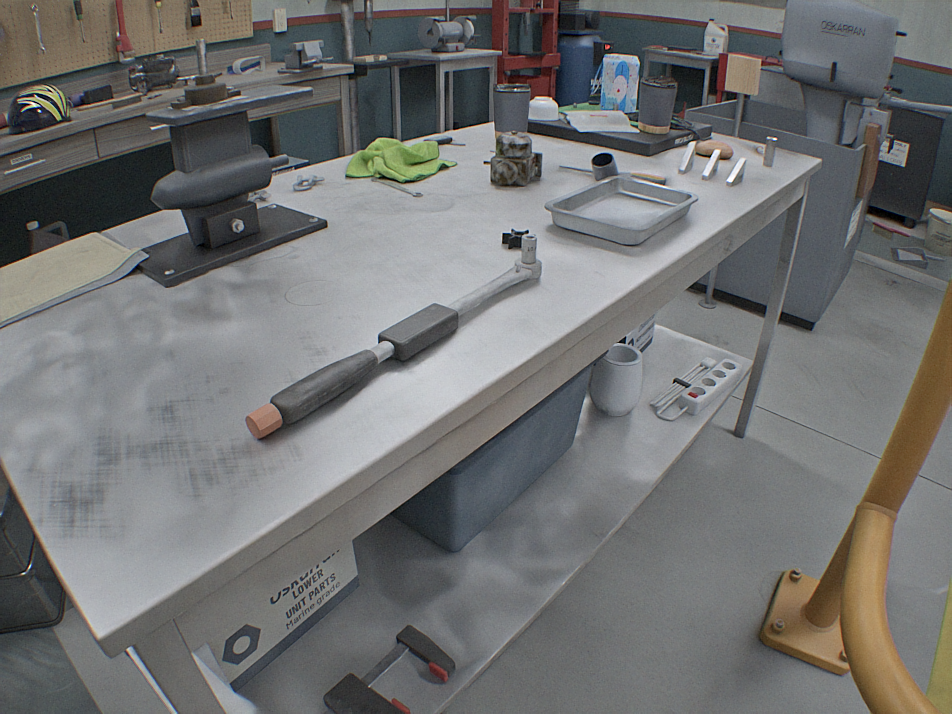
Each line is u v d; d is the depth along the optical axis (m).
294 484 0.445
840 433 1.850
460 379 0.562
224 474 0.452
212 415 0.514
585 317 0.662
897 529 1.481
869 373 2.152
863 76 2.219
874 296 2.738
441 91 3.456
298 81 2.461
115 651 0.334
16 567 1.115
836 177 2.062
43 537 0.384
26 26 2.016
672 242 0.853
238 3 2.722
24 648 1.156
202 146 0.748
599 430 1.484
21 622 1.186
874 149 2.140
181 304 0.692
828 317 2.534
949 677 1.082
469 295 0.663
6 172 1.686
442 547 1.175
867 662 0.769
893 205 3.706
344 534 0.512
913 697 0.693
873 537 0.965
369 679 0.920
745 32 4.395
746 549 1.469
